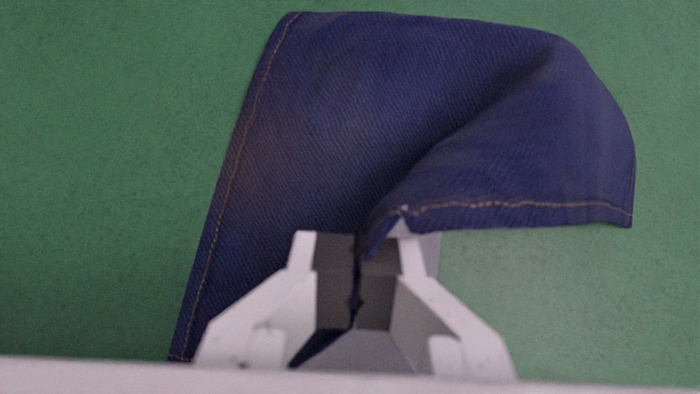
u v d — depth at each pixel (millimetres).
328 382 54
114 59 200
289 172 188
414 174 115
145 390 51
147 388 51
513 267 200
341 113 183
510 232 202
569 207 129
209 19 207
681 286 205
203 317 182
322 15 198
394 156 186
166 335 182
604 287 202
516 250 201
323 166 184
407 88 189
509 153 121
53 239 185
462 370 65
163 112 198
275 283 81
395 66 188
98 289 183
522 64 178
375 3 216
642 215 209
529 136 128
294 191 189
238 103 202
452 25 194
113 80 198
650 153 215
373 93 185
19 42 197
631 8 228
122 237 187
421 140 191
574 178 136
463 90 193
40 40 198
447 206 101
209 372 54
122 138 194
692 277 206
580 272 202
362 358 137
